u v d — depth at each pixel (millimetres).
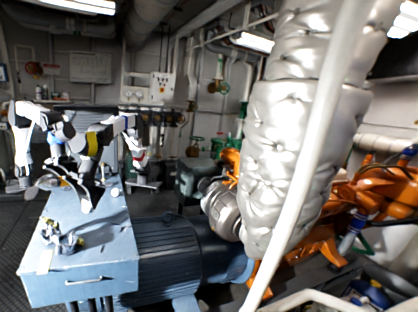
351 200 1229
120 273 651
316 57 500
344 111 494
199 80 3132
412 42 1445
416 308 699
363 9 280
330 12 463
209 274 1109
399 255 1603
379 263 1810
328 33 474
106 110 1077
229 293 1406
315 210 642
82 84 2649
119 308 958
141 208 2494
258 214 707
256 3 1455
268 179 666
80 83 2635
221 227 972
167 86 2548
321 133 354
